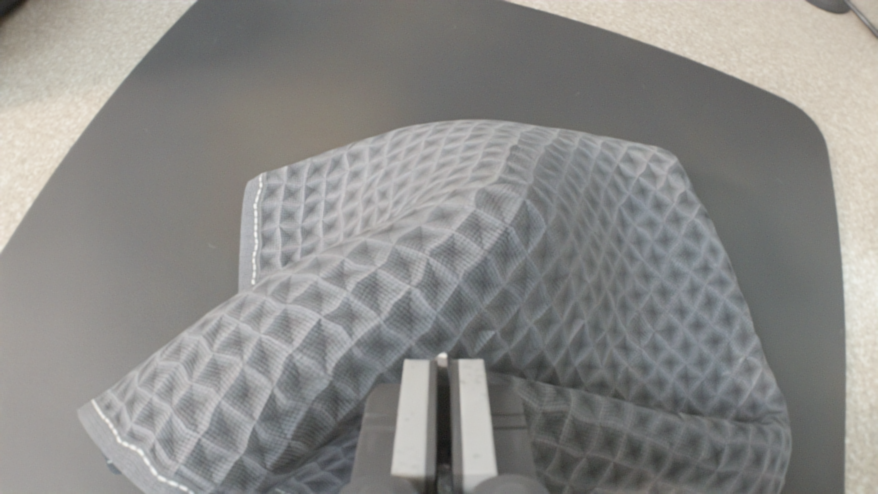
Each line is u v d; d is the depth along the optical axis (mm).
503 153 163
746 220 218
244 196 207
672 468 133
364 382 120
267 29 268
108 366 176
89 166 221
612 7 295
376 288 123
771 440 136
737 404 164
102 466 157
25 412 163
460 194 142
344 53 258
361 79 249
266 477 112
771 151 240
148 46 269
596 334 159
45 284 191
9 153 231
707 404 166
